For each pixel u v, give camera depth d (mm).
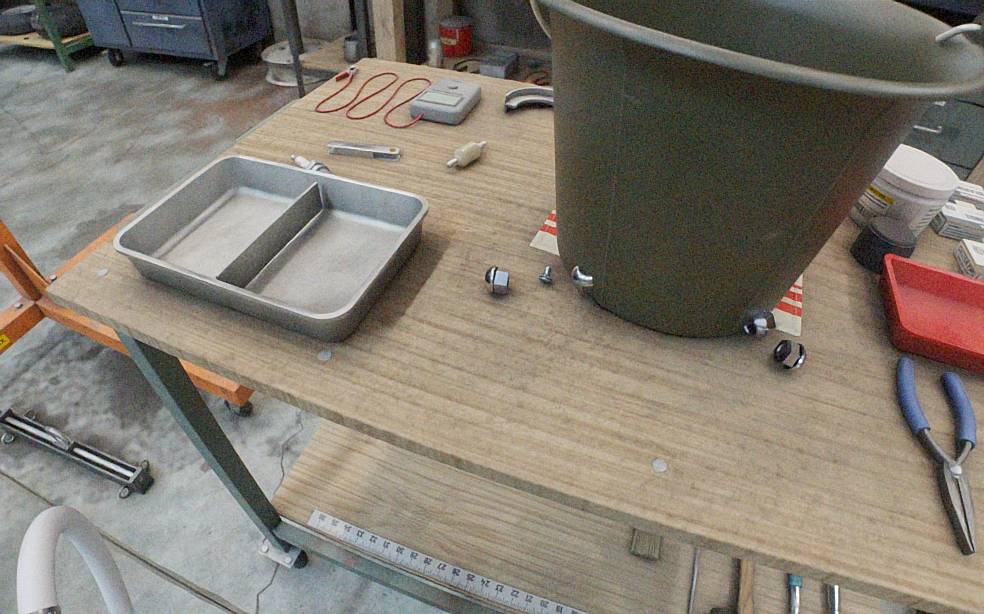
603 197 361
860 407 376
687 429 360
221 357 387
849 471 336
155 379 536
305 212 492
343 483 893
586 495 323
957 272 503
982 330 438
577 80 325
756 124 264
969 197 577
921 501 320
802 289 471
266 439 1210
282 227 464
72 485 1081
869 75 379
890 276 445
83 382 1285
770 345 419
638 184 330
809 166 279
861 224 548
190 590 950
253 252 434
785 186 291
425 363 393
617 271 396
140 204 1870
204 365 394
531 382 385
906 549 296
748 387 388
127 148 2176
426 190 556
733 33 459
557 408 370
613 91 300
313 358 391
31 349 1351
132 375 1314
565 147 380
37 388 1260
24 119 2392
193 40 2517
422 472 917
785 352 401
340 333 392
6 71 2876
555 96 376
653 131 297
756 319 402
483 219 523
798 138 265
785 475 335
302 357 391
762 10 438
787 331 430
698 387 386
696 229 330
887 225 487
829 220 327
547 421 362
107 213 1825
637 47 264
